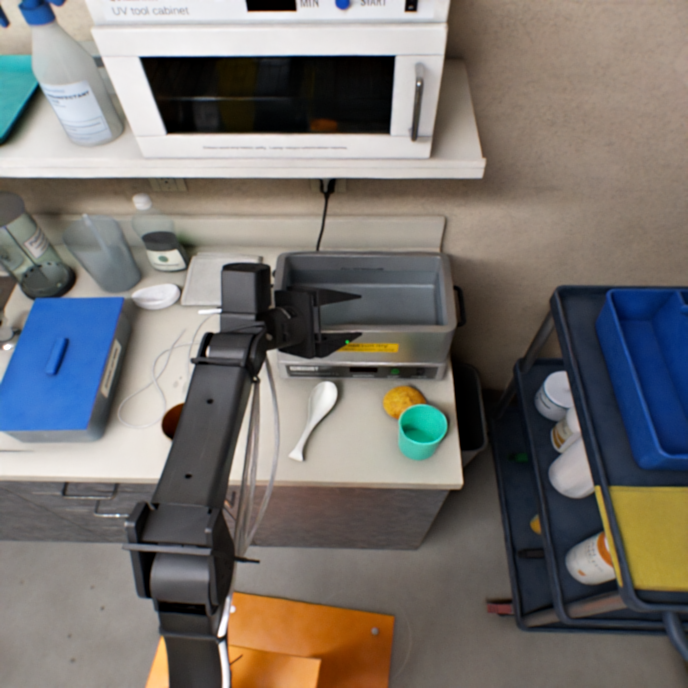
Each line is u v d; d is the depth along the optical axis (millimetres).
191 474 532
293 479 929
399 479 925
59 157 729
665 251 1253
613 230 1198
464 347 1658
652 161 1032
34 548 1723
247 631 1566
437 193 1118
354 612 1589
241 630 1568
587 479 1191
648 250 1252
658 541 912
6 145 747
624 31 823
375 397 1017
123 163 708
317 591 1635
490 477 1828
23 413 912
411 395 979
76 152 734
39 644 1569
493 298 1433
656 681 1489
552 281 1363
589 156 1026
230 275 658
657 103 926
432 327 880
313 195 1132
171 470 532
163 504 522
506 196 1120
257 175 720
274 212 1178
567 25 818
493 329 1565
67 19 830
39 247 1068
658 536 917
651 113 943
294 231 1201
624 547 906
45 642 1571
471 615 1590
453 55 863
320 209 1166
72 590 1650
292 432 980
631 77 887
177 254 1159
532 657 1527
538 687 1486
